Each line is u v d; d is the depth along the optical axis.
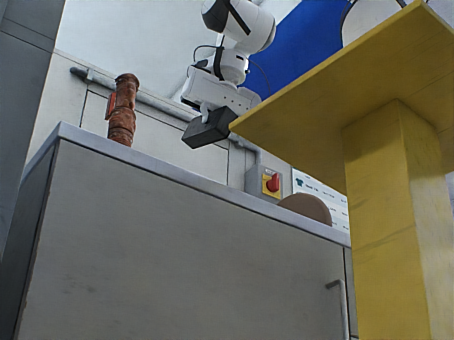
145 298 0.912
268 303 1.041
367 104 0.898
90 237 0.905
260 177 1.899
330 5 2.914
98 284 0.879
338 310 1.127
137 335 0.879
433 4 3.244
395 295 0.755
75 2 2.952
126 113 1.153
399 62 0.825
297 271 1.112
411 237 0.770
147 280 0.927
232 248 1.049
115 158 0.995
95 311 0.859
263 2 2.896
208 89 1.481
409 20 0.764
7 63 0.914
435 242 0.790
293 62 3.236
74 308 0.843
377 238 0.810
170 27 3.063
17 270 0.891
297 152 1.001
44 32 0.978
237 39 1.492
